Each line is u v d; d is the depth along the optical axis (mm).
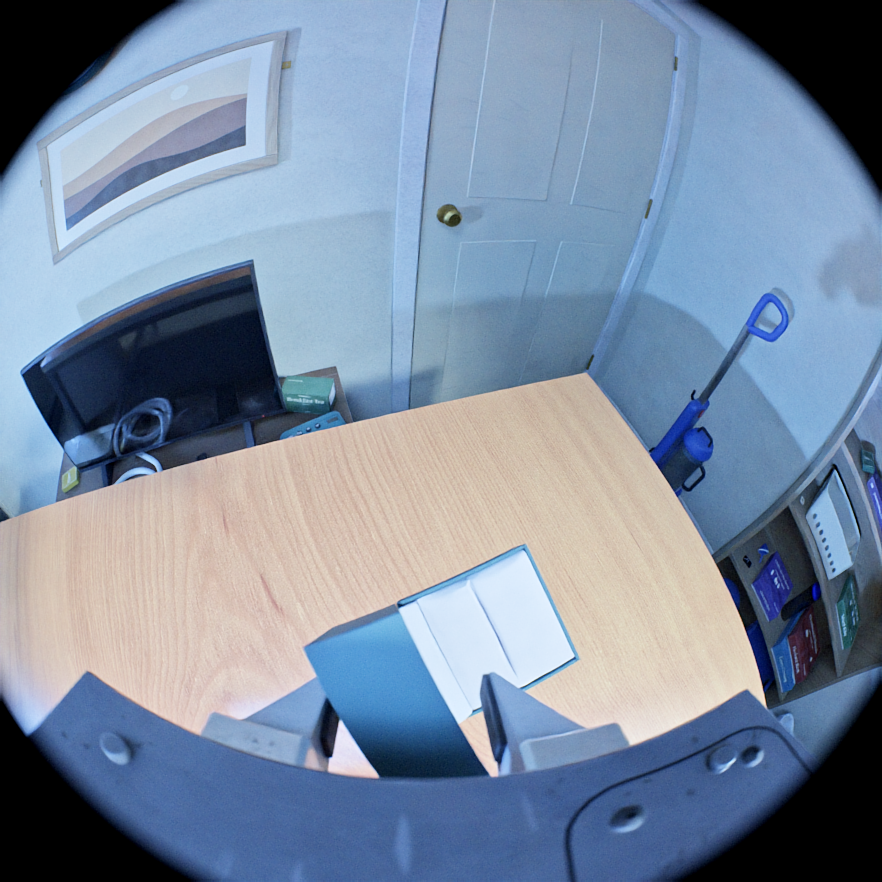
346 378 1224
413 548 497
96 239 496
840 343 547
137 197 489
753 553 940
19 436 645
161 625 371
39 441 737
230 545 466
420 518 525
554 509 550
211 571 438
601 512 552
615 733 53
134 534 444
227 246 734
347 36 392
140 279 665
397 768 63
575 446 628
